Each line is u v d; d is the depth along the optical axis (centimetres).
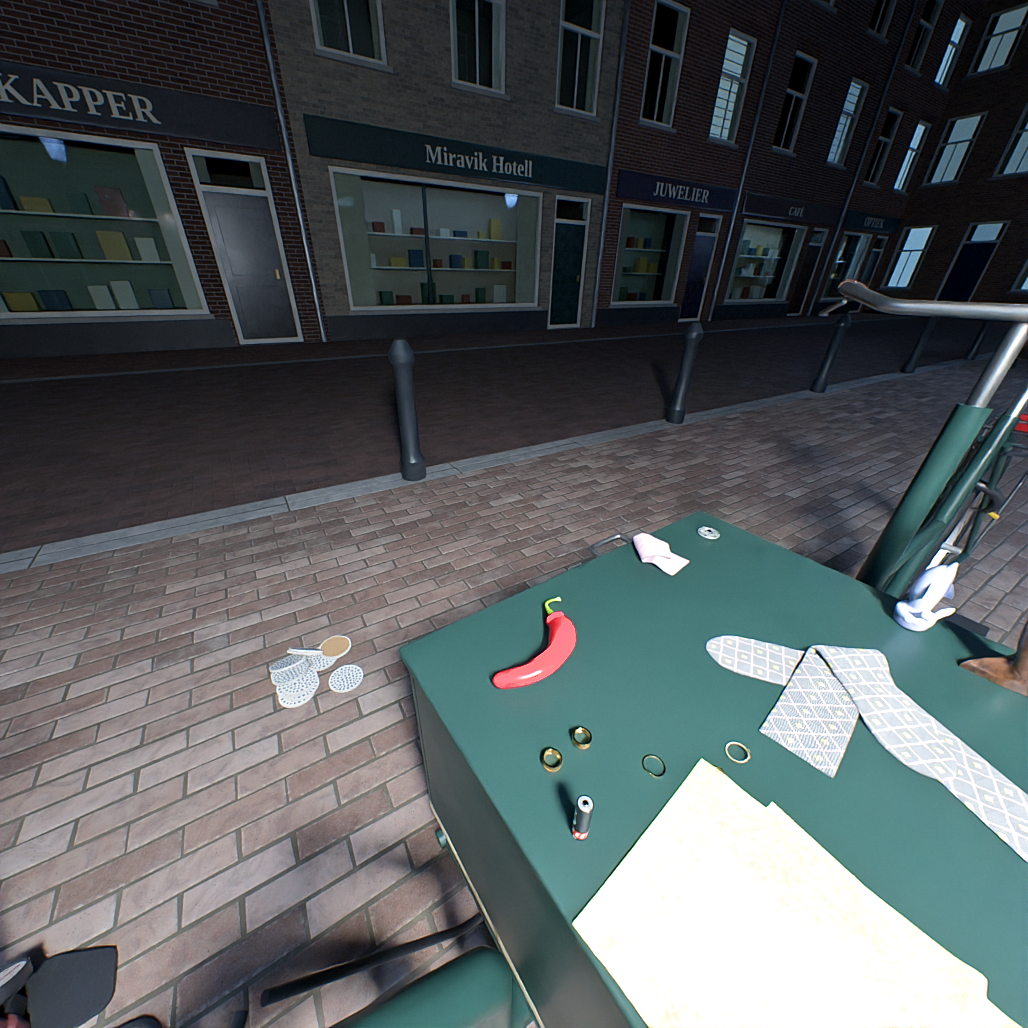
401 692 126.0
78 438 311.4
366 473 264.0
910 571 111.2
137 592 163.9
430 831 94.7
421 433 332.1
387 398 424.3
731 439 330.4
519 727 44.9
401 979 74.9
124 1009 71.4
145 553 186.3
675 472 272.6
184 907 82.9
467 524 212.0
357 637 145.0
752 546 75.7
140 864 88.7
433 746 57.2
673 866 34.2
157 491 238.5
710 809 37.9
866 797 39.2
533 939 43.7
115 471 261.3
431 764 62.1
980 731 45.1
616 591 64.5
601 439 326.0
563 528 210.0
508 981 42.9
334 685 127.1
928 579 55.4
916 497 70.8
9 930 79.7
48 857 89.6
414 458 249.5
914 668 52.3
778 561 71.8
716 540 77.3
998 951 30.3
